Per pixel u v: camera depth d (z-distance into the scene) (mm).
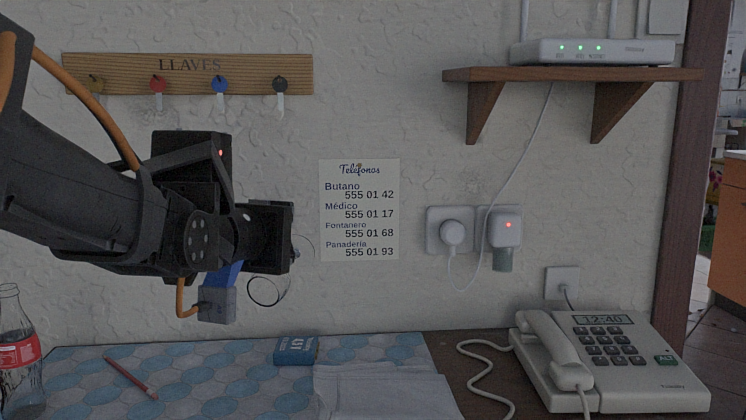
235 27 804
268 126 840
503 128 877
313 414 696
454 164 882
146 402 722
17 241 841
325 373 779
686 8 854
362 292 916
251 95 827
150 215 358
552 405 690
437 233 891
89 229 310
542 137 887
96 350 863
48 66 243
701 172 913
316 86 834
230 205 483
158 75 795
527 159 893
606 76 707
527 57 745
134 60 787
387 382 755
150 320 890
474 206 899
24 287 858
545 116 880
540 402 725
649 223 940
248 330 910
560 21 849
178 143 466
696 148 903
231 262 523
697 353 2524
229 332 908
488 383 771
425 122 863
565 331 818
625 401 691
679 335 979
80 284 865
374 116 853
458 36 838
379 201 882
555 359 715
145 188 354
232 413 698
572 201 917
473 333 927
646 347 782
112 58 784
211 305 528
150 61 789
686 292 961
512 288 941
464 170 886
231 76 805
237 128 836
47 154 269
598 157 904
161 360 832
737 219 2835
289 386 761
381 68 838
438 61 844
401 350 865
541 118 864
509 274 935
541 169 899
